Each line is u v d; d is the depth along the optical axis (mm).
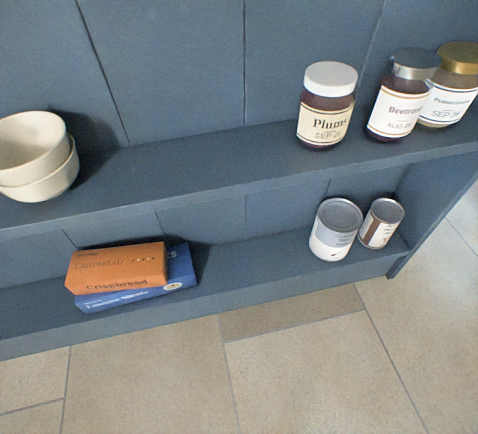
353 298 841
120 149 491
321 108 422
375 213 682
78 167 420
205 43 398
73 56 377
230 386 723
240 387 719
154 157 475
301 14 395
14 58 365
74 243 656
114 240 677
